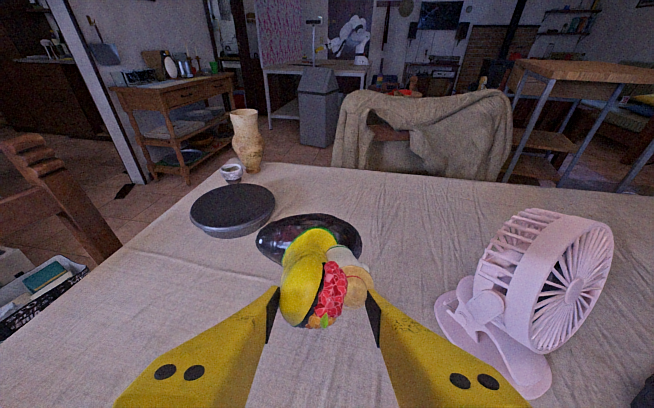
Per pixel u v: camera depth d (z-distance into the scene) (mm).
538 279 200
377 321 107
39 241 1566
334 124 3008
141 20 1984
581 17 4287
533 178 2203
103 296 376
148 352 310
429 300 375
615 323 346
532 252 210
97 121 2989
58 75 2651
